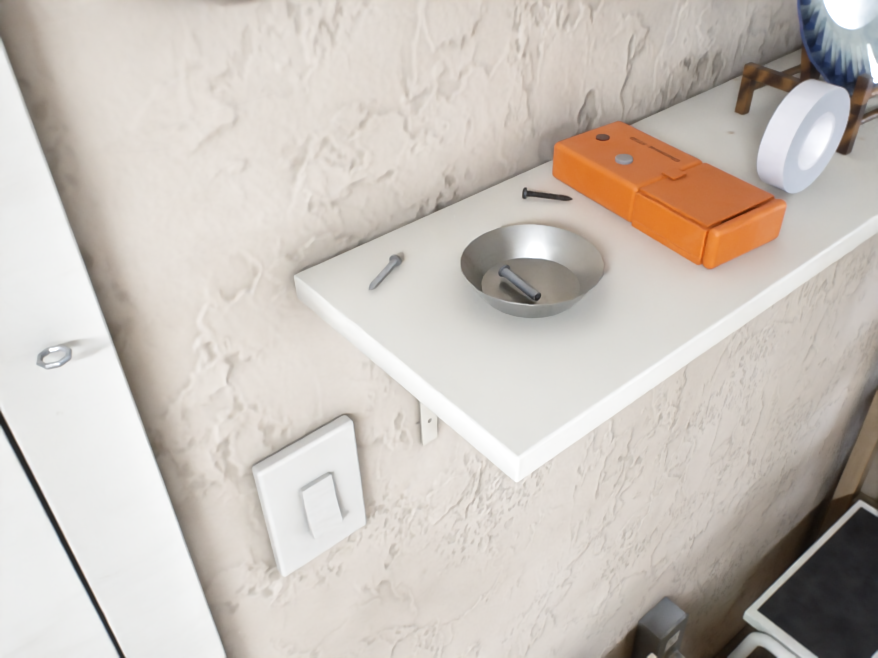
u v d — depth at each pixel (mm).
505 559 891
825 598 1403
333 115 470
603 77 611
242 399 529
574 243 493
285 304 514
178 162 422
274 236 484
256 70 426
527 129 584
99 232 412
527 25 536
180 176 426
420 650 862
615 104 636
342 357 571
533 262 499
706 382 1024
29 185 359
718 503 1291
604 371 422
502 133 569
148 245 433
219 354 499
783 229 524
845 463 1727
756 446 1279
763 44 734
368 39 461
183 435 511
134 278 437
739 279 483
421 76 499
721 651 1798
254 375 526
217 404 517
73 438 435
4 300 376
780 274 485
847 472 1642
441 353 437
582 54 584
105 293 430
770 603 1398
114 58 377
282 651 695
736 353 1043
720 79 716
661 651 1309
